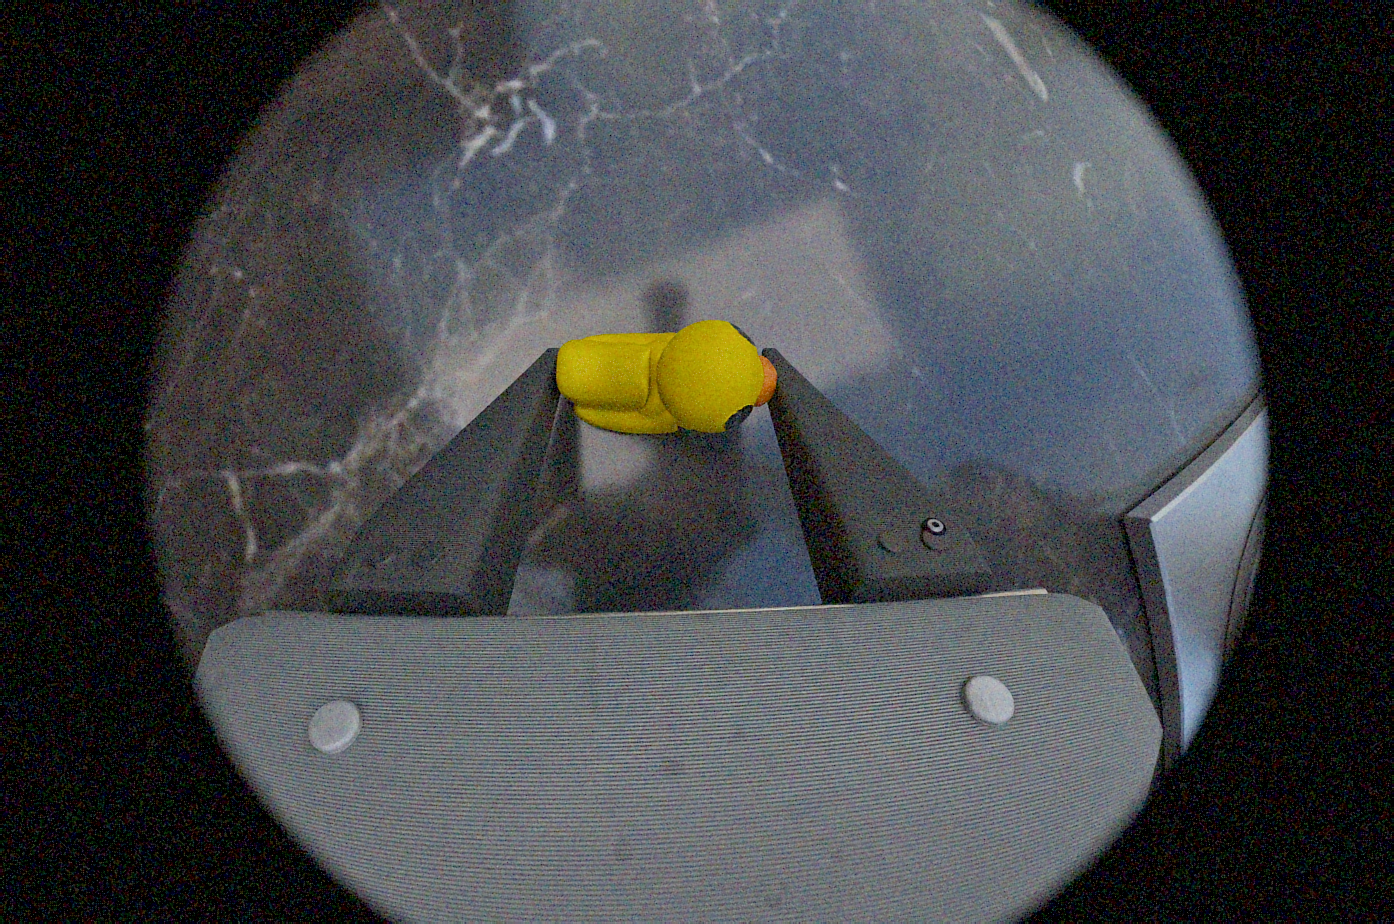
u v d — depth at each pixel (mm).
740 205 156
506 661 52
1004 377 171
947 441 168
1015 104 173
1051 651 55
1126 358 181
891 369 164
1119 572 181
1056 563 176
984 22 171
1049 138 175
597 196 149
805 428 98
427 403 142
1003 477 171
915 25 166
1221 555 174
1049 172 175
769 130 157
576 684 50
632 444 151
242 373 133
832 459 89
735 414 109
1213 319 191
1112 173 181
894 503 79
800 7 159
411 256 141
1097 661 54
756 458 157
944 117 167
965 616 58
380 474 140
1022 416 173
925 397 166
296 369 136
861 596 70
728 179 155
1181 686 172
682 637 55
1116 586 181
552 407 116
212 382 131
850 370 162
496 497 79
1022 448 173
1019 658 54
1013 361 172
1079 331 177
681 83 153
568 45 147
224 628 52
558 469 148
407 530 70
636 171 151
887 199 164
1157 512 168
